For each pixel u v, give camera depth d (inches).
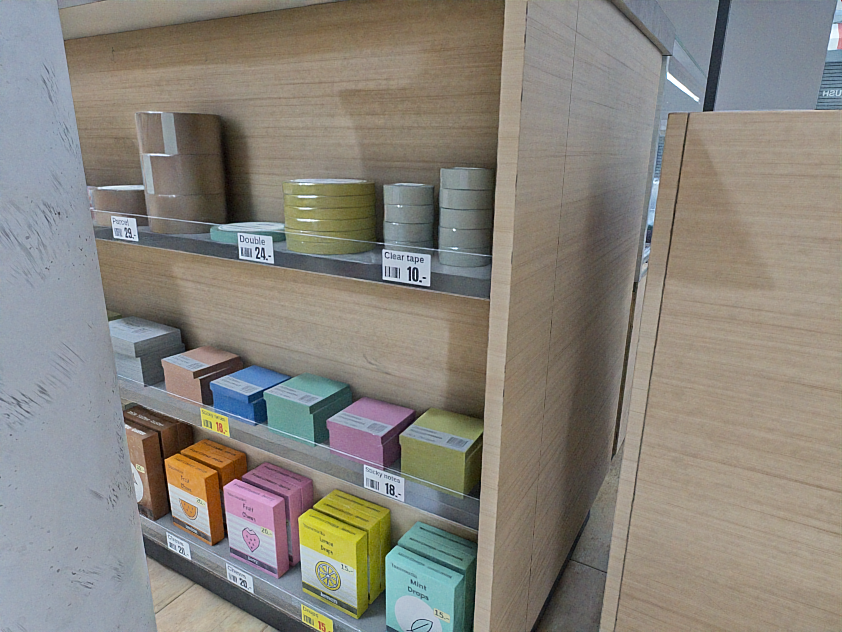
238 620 34.18
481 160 22.49
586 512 37.89
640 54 29.72
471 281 19.37
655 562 22.65
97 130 34.64
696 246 19.03
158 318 36.29
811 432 18.67
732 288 18.80
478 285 19.27
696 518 21.36
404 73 23.25
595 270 28.66
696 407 20.34
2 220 9.06
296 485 31.79
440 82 22.55
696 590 22.07
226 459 34.29
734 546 20.89
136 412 37.54
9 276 9.27
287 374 31.41
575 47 20.20
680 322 19.90
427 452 23.05
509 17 16.25
